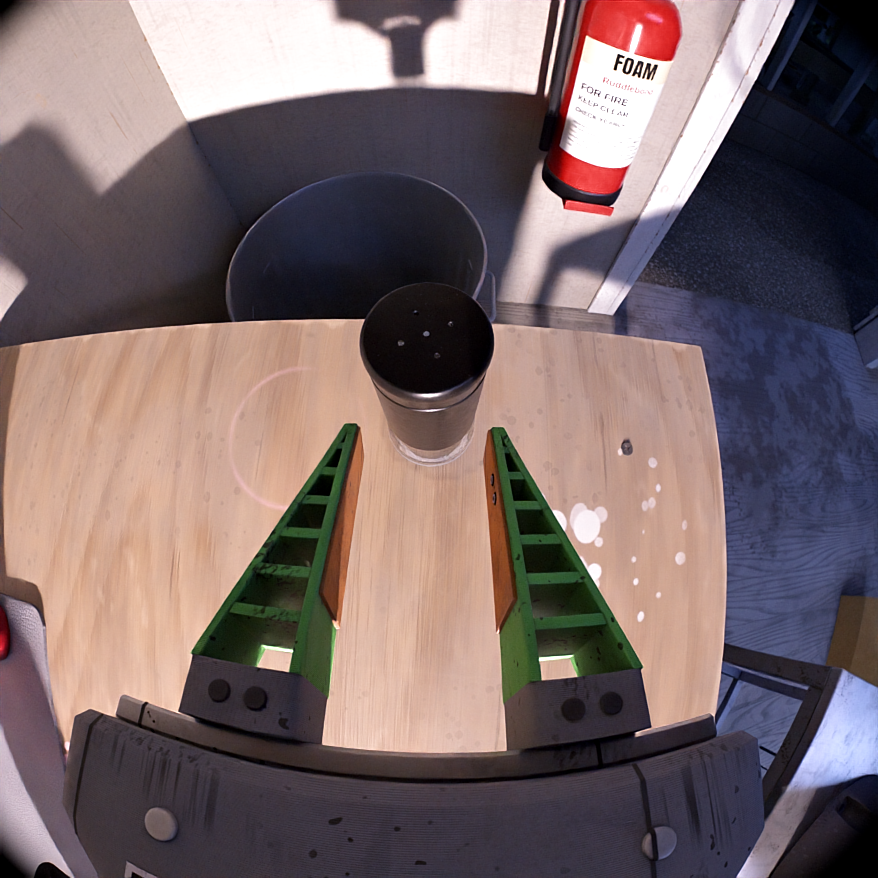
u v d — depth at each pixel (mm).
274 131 614
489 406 226
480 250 602
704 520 201
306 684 63
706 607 186
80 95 293
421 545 205
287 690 58
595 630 71
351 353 239
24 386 248
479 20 398
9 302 299
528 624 69
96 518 213
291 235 710
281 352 241
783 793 170
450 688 182
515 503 94
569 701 56
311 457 221
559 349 236
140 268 546
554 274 1020
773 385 1069
